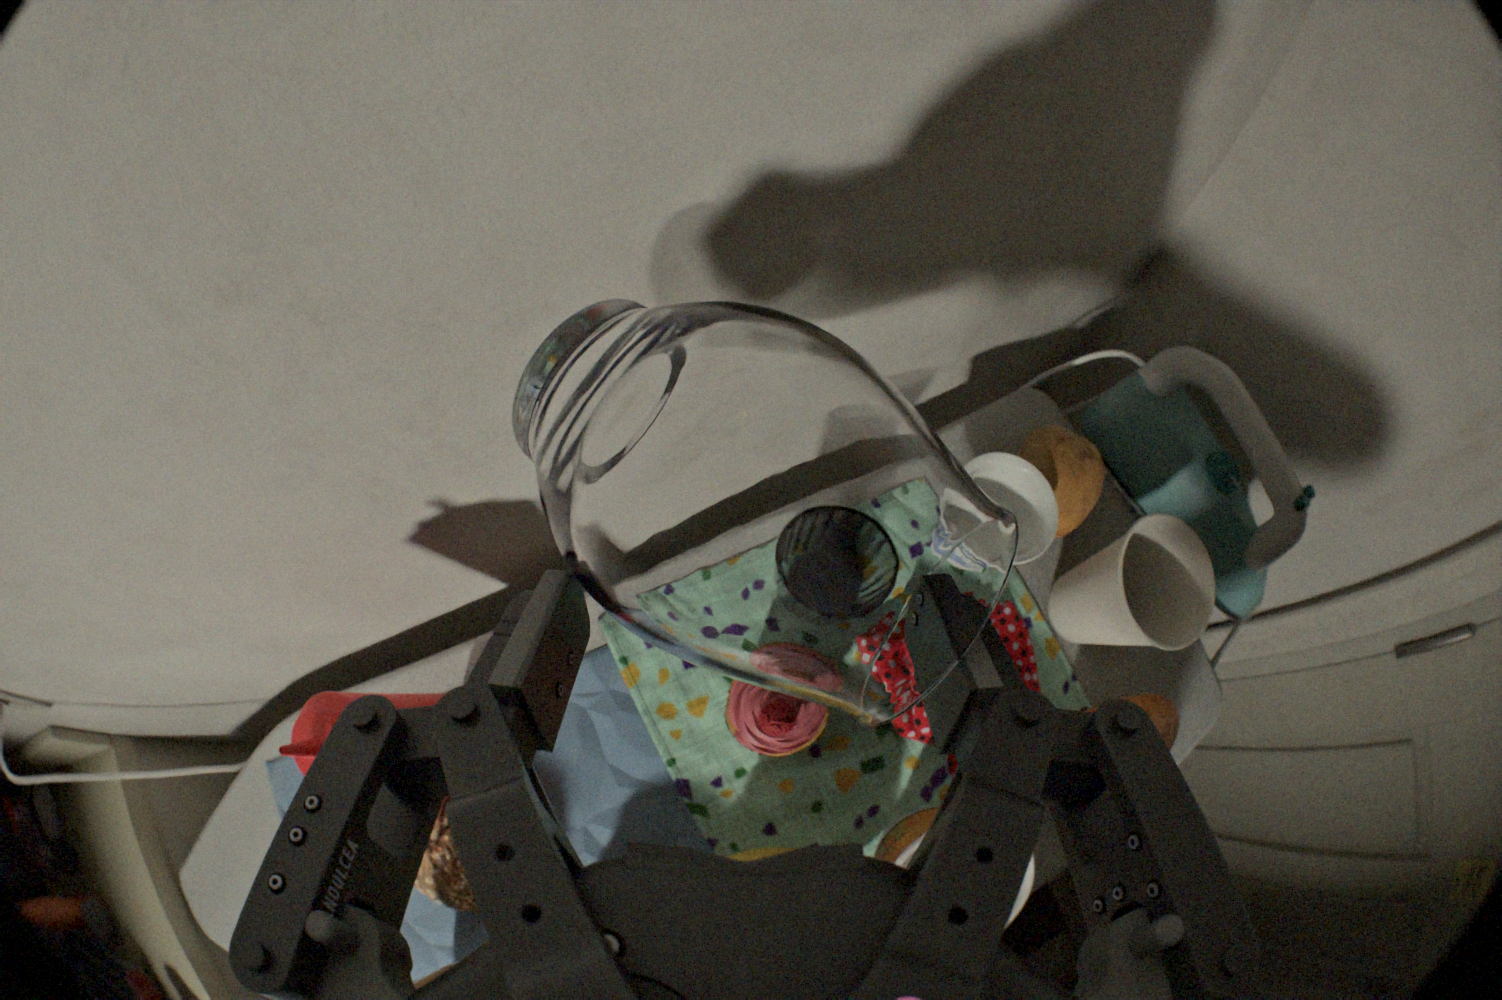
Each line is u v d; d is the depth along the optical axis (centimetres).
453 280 13.3
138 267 6.0
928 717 9.4
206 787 31.9
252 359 10.8
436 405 17.4
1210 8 11.3
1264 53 14.6
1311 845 26.4
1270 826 34.9
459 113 9.1
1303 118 16.9
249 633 22.9
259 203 7.6
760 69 11.6
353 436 16.1
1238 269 30.5
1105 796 6.7
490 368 17.3
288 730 28.1
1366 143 12.5
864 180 17.4
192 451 11.3
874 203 18.8
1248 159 24.0
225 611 19.5
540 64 9.0
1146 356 45.6
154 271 6.5
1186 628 23.8
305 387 13.0
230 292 8.7
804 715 25.8
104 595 11.5
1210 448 33.0
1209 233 31.7
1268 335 30.1
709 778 29.1
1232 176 26.5
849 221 19.2
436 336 14.7
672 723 30.6
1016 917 81.2
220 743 38.9
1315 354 25.7
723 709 31.1
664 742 30.1
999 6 11.2
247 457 13.4
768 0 9.6
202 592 17.0
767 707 25.0
